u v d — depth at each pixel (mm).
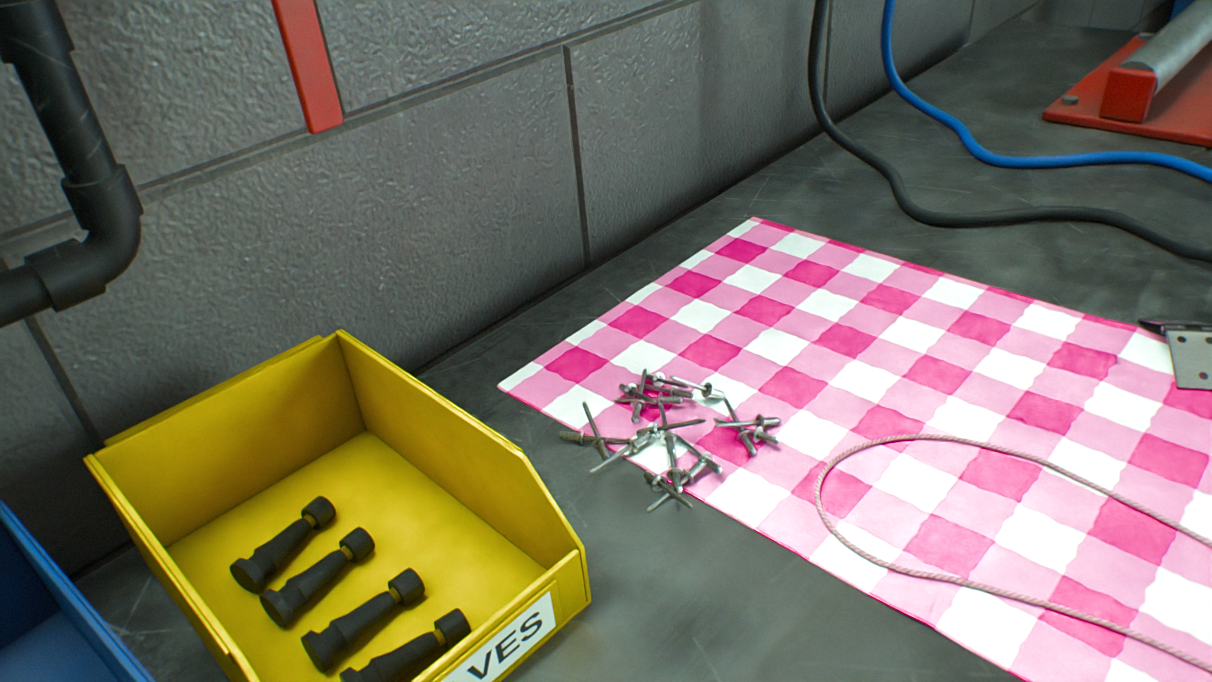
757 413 504
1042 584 386
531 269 690
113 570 442
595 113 685
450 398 543
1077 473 441
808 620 382
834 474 456
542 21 612
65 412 458
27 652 399
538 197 669
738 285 629
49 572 343
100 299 450
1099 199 698
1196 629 361
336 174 529
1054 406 486
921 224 687
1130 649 356
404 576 400
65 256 369
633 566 416
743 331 576
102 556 503
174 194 460
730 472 464
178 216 466
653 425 486
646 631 384
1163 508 417
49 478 461
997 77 969
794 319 585
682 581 406
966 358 532
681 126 775
